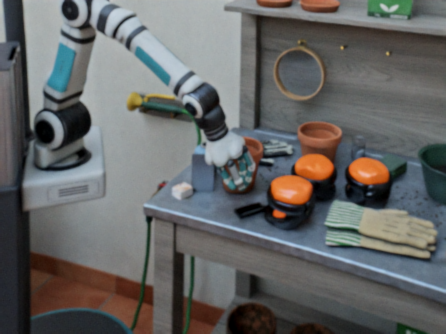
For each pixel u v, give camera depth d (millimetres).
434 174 1515
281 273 1406
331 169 1527
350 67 1816
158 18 2112
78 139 1607
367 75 1800
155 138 2224
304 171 1509
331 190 1519
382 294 1312
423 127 1764
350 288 1341
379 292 1314
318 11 1669
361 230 1360
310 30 1843
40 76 2383
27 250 1704
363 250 1333
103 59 2246
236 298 2097
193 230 1484
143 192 2297
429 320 1281
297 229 1400
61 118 1535
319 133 1738
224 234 1412
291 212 1375
